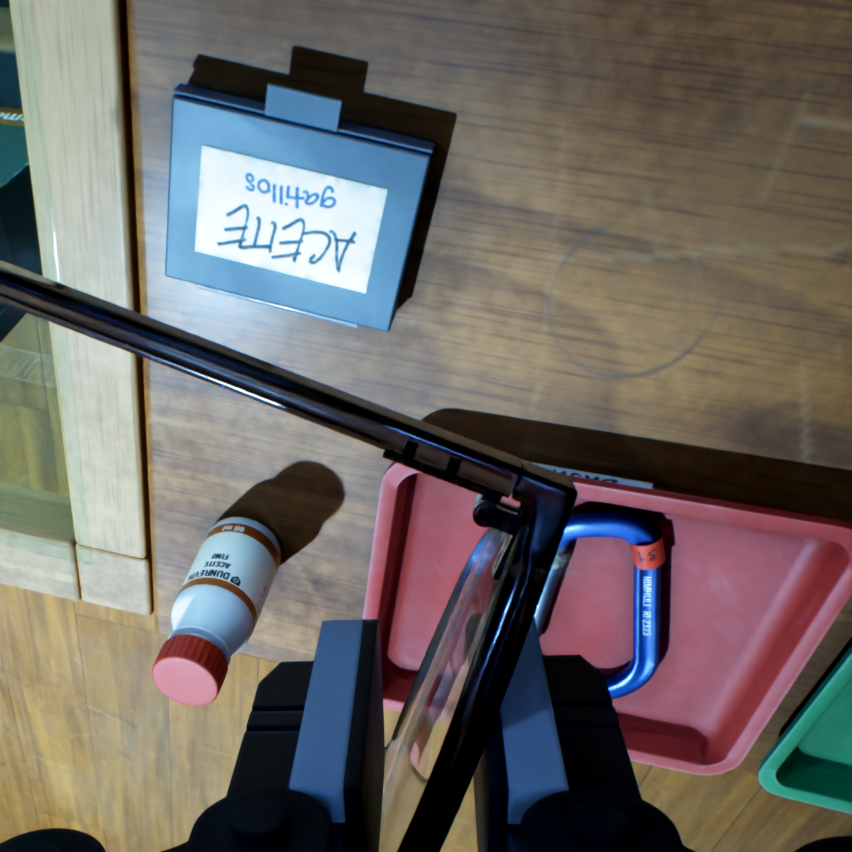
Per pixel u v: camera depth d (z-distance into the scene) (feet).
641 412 1.154
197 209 1.070
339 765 0.293
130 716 6.917
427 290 1.116
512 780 0.278
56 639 6.500
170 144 1.028
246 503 1.417
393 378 1.208
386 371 1.204
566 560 1.328
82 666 6.640
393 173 0.988
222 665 1.289
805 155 0.924
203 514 1.455
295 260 1.081
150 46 1.006
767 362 1.073
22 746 7.594
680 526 1.242
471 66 0.943
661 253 1.021
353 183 1.005
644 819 0.252
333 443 1.302
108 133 1.086
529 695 0.315
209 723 6.728
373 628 0.367
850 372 1.057
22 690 7.039
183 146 1.024
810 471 1.152
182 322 1.230
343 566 1.456
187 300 1.206
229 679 6.323
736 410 1.122
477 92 0.958
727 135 0.929
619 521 1.226
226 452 1.360
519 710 0.308
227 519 1.432
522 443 1.226
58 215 1.173
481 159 1.001
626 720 1.501
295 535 1.437
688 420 1.146
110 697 6.815
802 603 1.249
